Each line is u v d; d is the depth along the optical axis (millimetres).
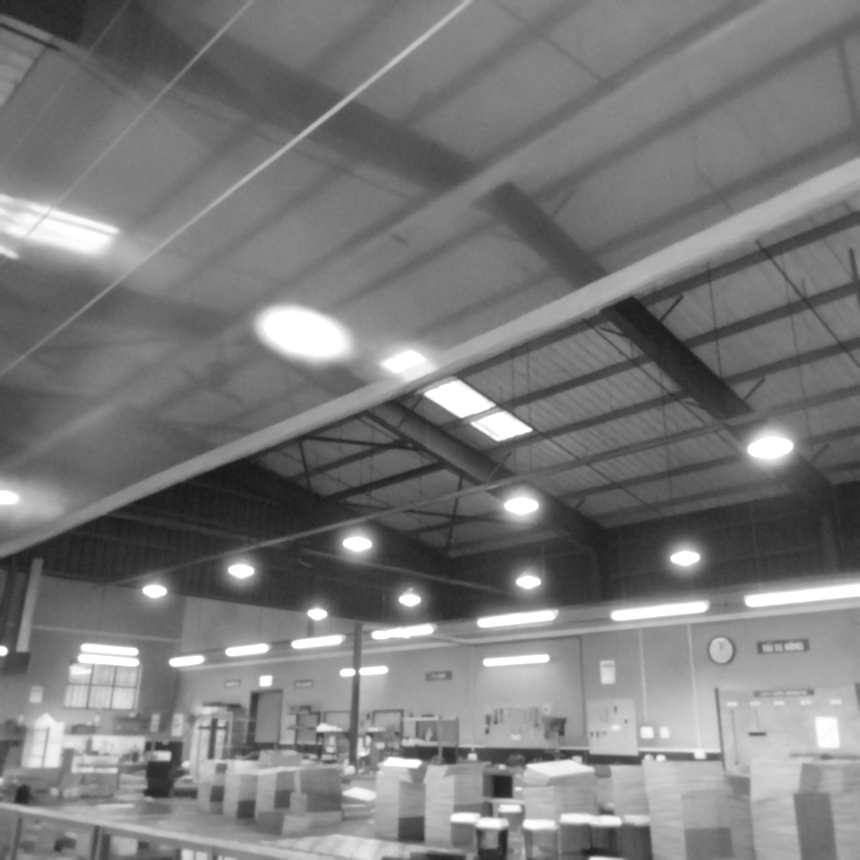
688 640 10290
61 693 16989
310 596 22075
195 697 18092
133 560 18912
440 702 12959
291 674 15860
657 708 10351
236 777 5036
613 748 10597
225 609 20172
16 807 5614
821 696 8929
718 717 9653
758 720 9335
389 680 13901
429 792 3962
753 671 9621
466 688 12654
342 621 22681
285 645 16237
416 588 25152
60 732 16201
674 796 2976
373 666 14271
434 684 13148
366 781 8818
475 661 12665
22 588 16925
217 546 20538
